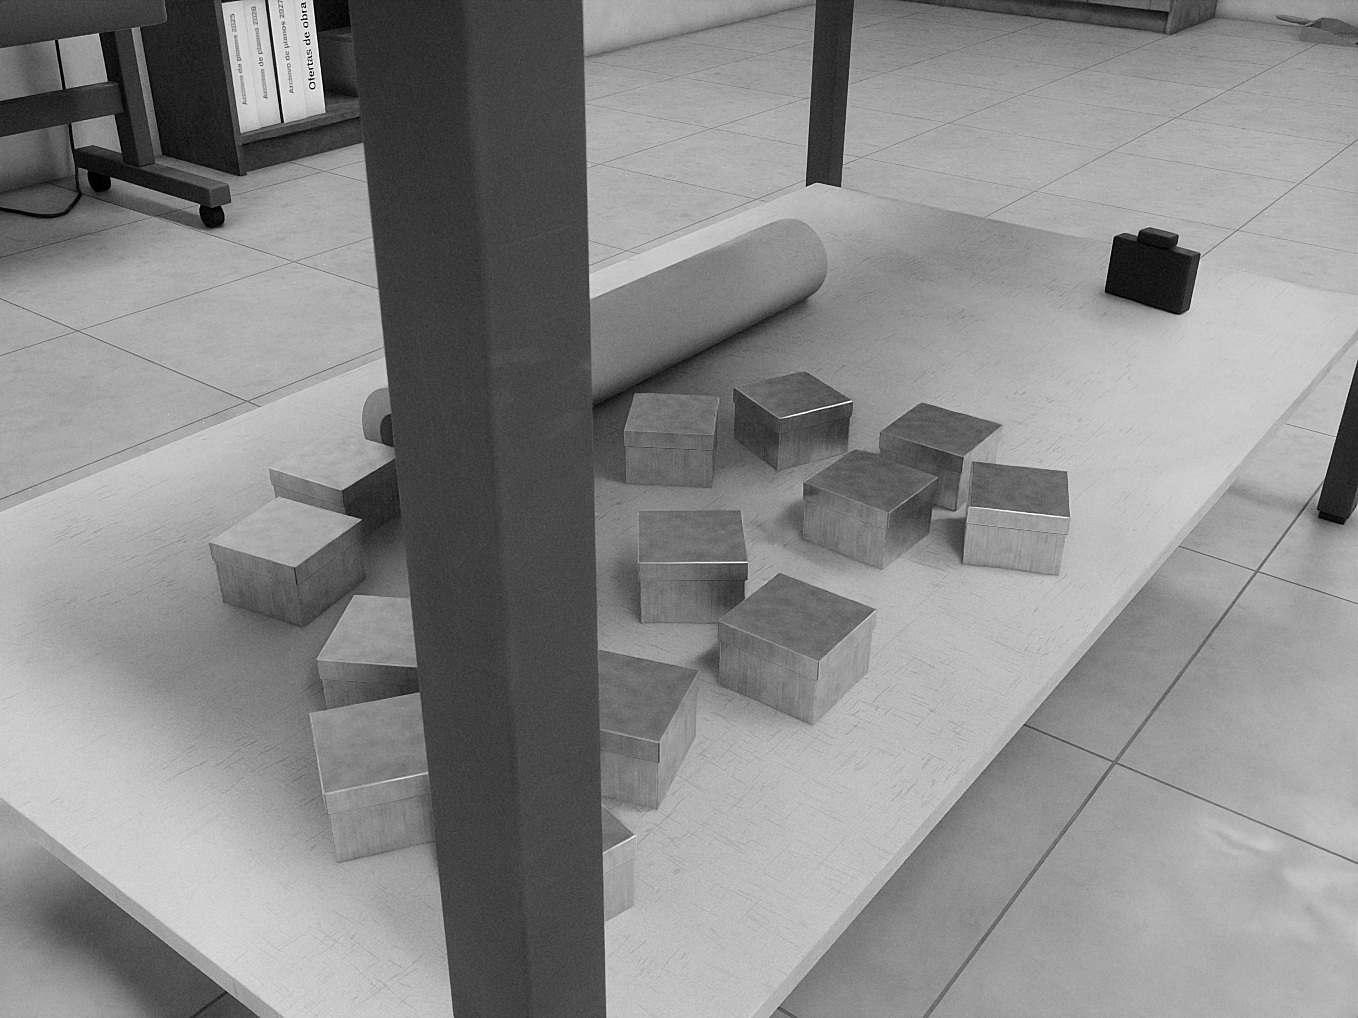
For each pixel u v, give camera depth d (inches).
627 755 31.85
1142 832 48.96
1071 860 47.68
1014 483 42.63
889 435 45.62
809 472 47.64
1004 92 154.93
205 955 28.41
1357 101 152.88
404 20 12.11
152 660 37.48
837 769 33.79
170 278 98.31
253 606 39.47
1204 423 51.48
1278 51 178.14
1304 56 175.38
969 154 130.96
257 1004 27.67
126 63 107.30
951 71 164.76
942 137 136.60
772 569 41.99
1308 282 100.22
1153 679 57.06
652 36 179.25
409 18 12.06
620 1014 27.19
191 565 41.82
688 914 29.54
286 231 108.05
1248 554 66.06
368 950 28.56
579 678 16.22
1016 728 36.12
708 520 40.38
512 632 14.87
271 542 39.00
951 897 46.08
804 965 28.73
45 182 119.26
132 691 36.25
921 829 32.27
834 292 63.45
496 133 12.35
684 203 115.86
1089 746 53.16
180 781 33.13
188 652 37.82
